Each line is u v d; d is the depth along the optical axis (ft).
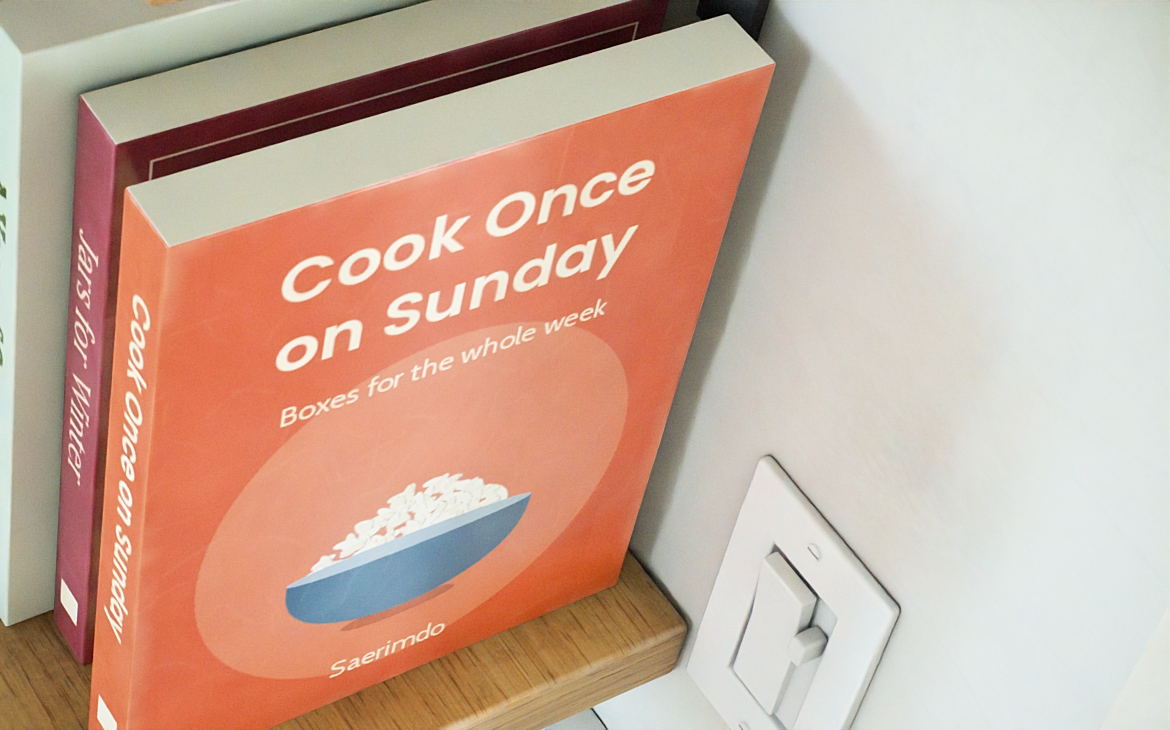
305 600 2.542
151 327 2.124
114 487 2.328
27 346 2.409
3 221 2.309
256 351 2.203
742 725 2.827
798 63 2.403
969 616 2.445
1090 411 2.205
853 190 2.392
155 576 2.360
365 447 2.407
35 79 2.169
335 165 2.141
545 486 2.651
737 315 2.622
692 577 2.862
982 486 2.366
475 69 2.359
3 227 2.314
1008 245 2.229
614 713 3.121
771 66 2.340
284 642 2.576
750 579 2.725
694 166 2.384
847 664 2.617
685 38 2.342
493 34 2.349
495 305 2.361
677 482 2.826
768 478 2.634
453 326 2.346
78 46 2.170
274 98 2.235
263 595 2.490
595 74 2.283
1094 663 2.307
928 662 2.526
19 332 2.389
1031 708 2.407
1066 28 2.084
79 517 2.548
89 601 2.618
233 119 2.219
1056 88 2.116
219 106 2.215
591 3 2.406
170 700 2.531
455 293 2.311
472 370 2.417
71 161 2.265
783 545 2.649
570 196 2.305
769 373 2.606
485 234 2.272
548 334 2.448
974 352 2.315
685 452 2.792
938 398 2.381
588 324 2.475
